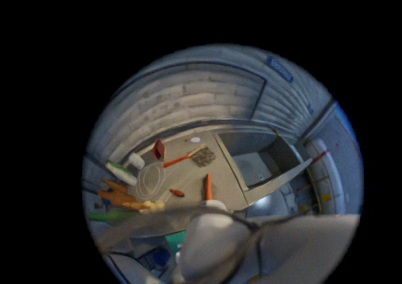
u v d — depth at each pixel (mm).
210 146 416
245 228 62
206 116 374
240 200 330
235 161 830
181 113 279
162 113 212
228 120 453
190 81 106
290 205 1255
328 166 559
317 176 975
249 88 199
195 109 293
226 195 330
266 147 891
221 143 436
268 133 613
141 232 194
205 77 104
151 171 316
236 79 134
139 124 165
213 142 431
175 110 244
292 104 248
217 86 178
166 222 251
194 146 403
